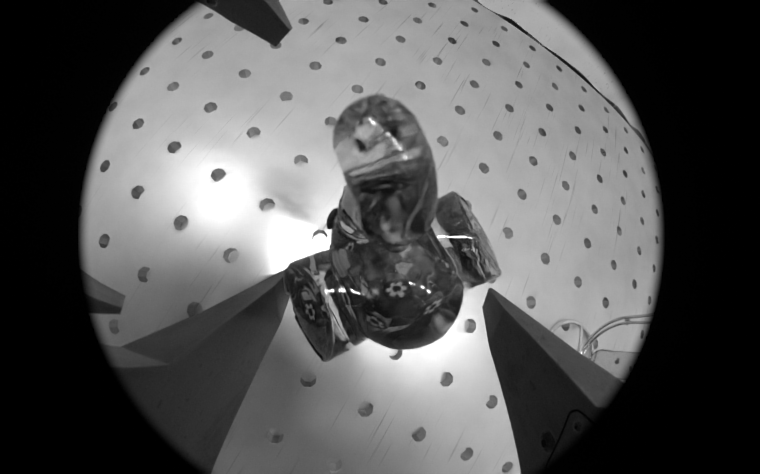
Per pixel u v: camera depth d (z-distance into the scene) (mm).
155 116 208
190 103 217
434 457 191
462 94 277
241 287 193
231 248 201
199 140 211
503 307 83
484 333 222
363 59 263
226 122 220
